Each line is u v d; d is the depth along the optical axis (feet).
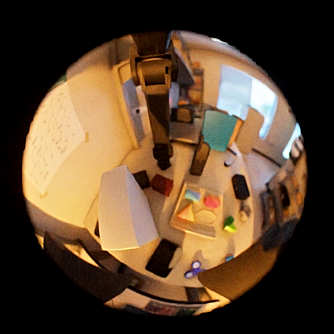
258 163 4.903
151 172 1.298
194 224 0.778
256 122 3.165
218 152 1.498
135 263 0.547
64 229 0.430
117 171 0.517
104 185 0.454
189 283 0.352
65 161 0.532
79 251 0.447
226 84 2.997
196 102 4.663
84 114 0.574
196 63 1.857
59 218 0.399
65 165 0.541
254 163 4.941
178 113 2.251
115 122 1.128
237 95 3.243
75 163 0.686
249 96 2.525
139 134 1.875
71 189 0.659
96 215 0.887
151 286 1.367
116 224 0.314
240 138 5.054
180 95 3.534
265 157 5.340
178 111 2.196
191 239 0.704
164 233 0.773
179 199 0.955
